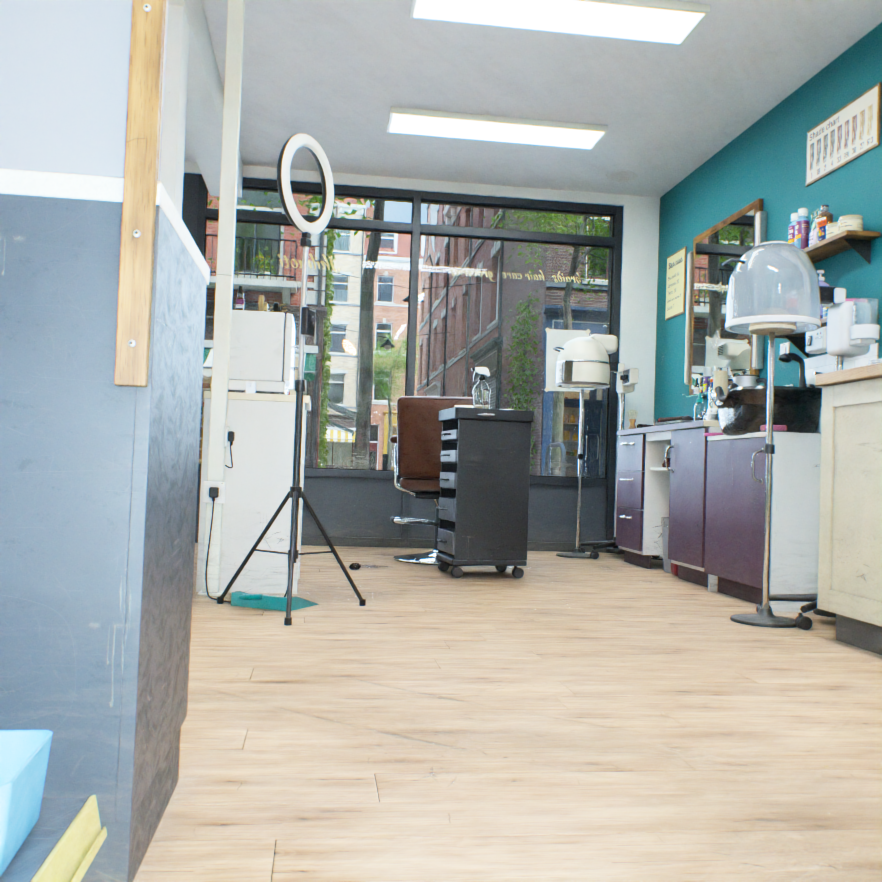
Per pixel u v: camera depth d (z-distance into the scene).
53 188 1.099
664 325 6.224
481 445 4.517
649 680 2.364
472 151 5.616
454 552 4.473
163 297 1.165
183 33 3.557
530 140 5.299
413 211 6.197
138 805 1.135
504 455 4.544
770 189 4.802
